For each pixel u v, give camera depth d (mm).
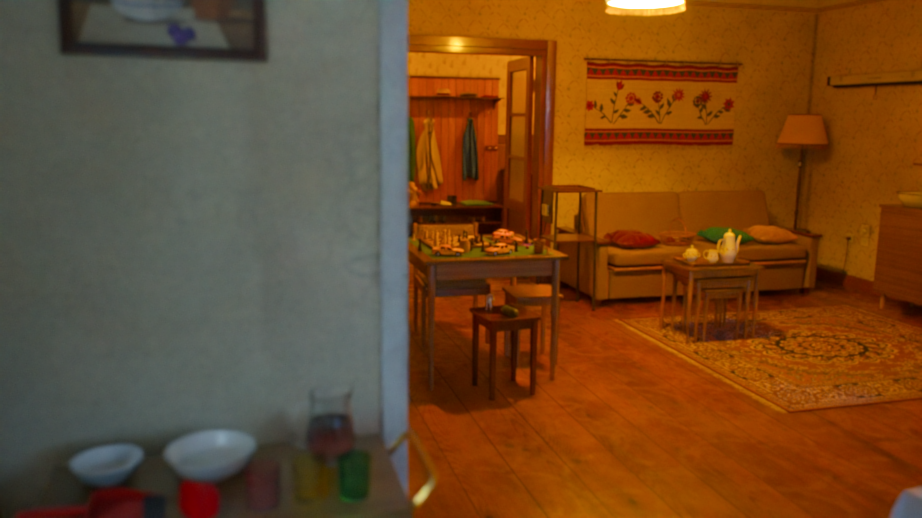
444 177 9590
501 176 9802
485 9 6573
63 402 1829
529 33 6711
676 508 3025
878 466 3416
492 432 3738
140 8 1724
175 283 1852
